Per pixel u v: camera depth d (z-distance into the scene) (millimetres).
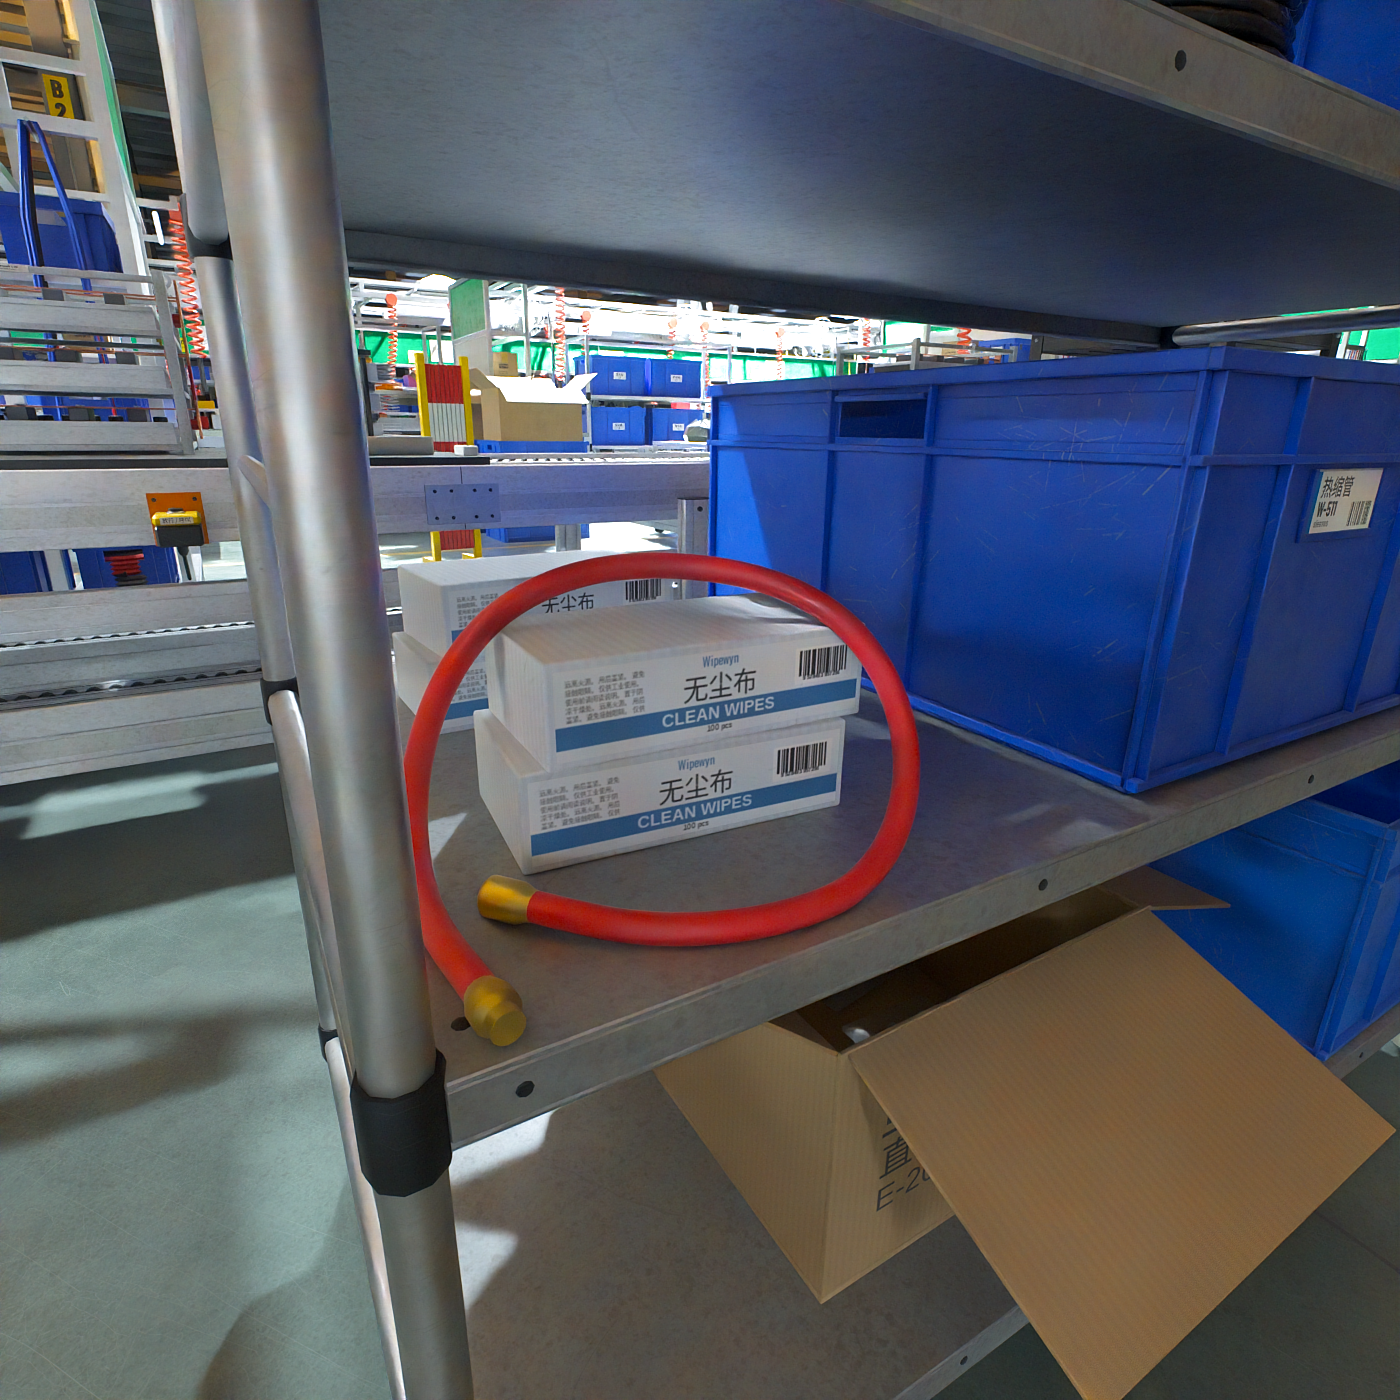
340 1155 946
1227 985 659
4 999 1195
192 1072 1065
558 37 355
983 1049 567
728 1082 690
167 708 1579
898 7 272
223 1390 715
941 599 660
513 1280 630
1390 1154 964
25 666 1946
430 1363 333
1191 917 953
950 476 633
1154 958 668
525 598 465
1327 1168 543
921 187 567
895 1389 562
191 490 1501
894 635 714
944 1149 503
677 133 469
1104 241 719
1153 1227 489
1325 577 594
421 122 456
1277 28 516
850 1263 620
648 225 681
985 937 887
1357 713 671
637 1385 562
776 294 931
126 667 2050
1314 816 826
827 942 388
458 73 392
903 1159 618
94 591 1472
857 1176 592
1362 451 569
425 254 742
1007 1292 626
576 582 474
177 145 625
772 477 835
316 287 210
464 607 619
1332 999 831
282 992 1216
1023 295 1005
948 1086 539
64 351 1618
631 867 451
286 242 204
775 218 654
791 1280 633
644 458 2766
